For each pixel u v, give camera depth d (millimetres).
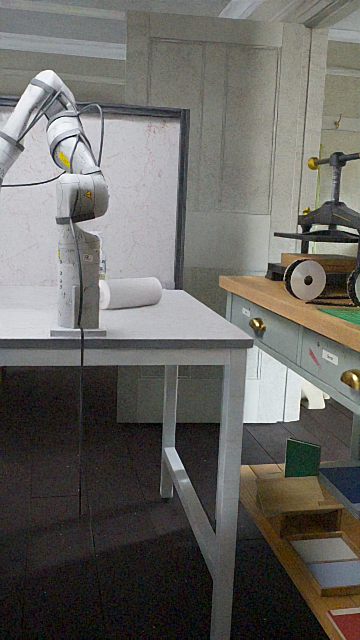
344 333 1208
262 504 1846
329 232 1856
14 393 3636
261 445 2976
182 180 2179
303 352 1477
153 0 3905
